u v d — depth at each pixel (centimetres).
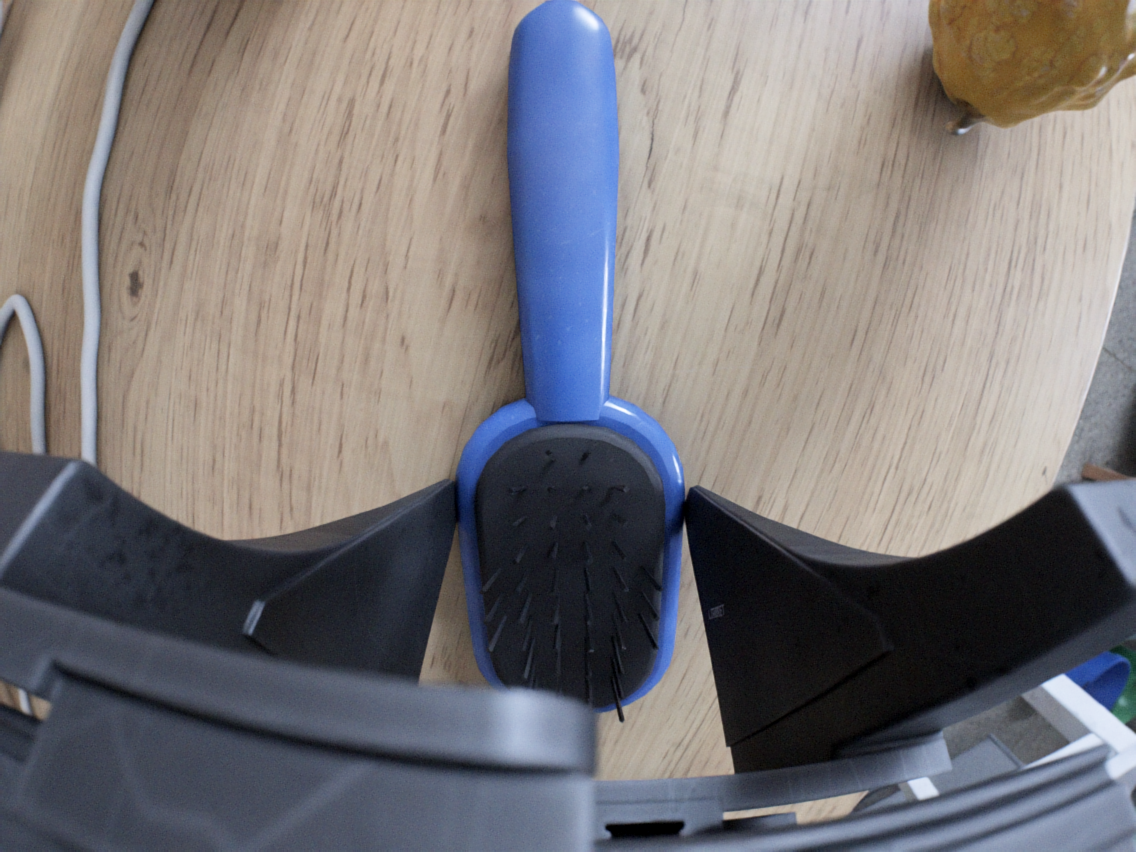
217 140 12.4
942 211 13.1
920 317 13.9
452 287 13.6
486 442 13.3
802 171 13.0
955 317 13.9
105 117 11.4
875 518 15.4
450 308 13.8
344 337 13.9
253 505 15.1
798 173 13.0
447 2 11.7
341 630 7.0
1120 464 110.6
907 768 5.3
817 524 15.4
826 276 13.7
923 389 14.4
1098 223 13.0
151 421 14.4
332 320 13.8
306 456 14.7
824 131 12.7
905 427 14.7
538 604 13.9
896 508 15.4
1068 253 13.3
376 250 13.4
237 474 14.8
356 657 7.5
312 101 12.3
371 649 8.1
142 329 13.6
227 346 13.9
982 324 14.0
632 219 13.3
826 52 12.1
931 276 13.6
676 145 12.8
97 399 14.1
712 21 11.9
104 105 11.3
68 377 13.9
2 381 13.9
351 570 7.4
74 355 13.7
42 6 10.4
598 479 13.1
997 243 13.3
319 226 13.1
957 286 13.7
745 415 14.6
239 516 15.1
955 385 14.4
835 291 13.7
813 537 8.4
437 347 14.0
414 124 12.6
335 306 13.7
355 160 12.7
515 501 13.2
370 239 13.3
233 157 12.5
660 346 14.1
